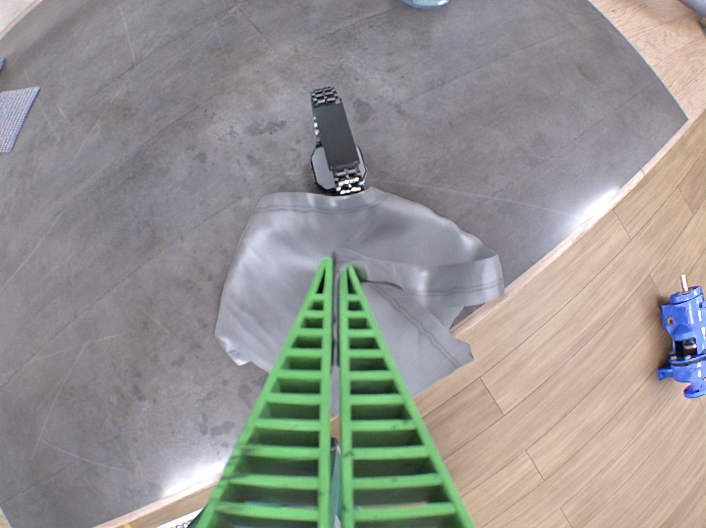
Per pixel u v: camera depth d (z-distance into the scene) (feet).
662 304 3.596
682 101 0.937
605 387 3.429
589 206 0.836
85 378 0.751
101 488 0.695
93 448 0.716
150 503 0.695
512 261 0.809
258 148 0.858
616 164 0.861
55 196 0.841
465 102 0.885
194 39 0.931
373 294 0.622
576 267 3.682
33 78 0.936
